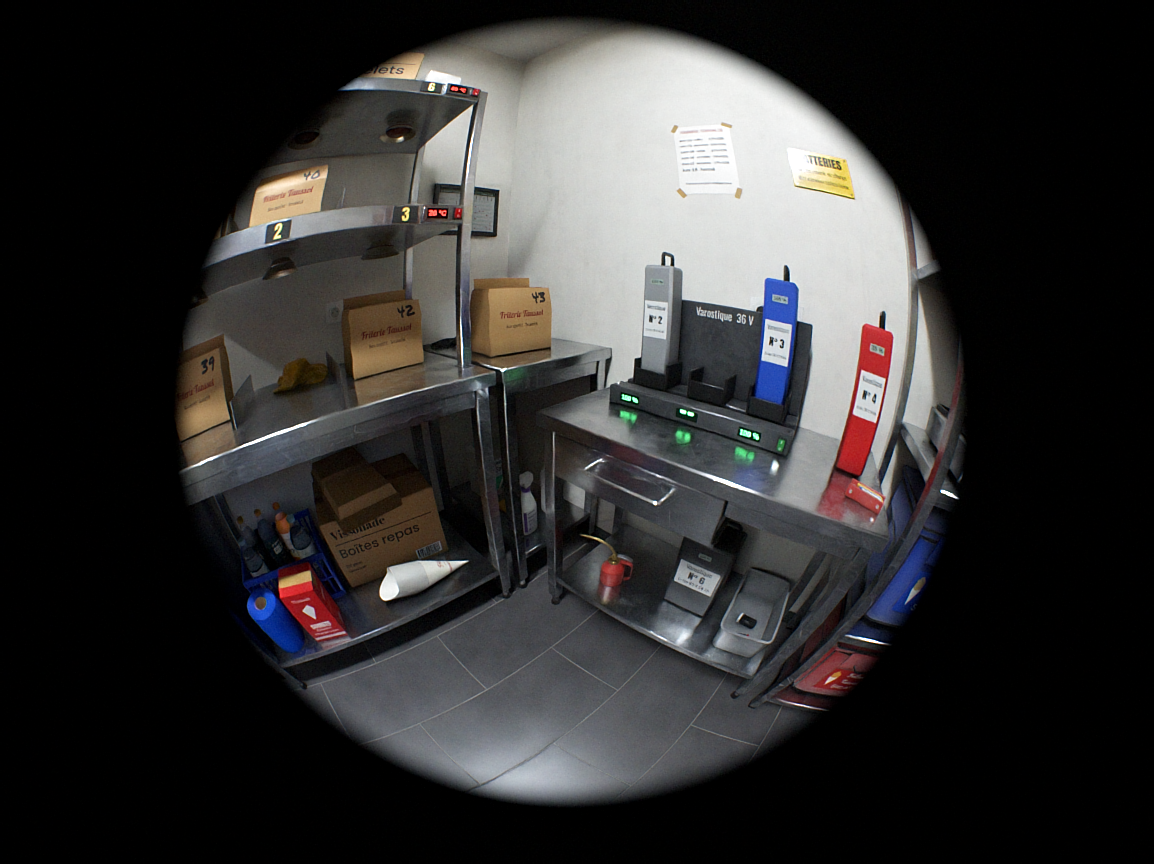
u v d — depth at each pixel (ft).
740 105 1.756
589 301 4.007
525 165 4.020
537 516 4.531
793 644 1.562
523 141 3.882
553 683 2.568
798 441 2.300
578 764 1.495
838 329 2.112
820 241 1.953
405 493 3.207
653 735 1.798
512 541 3.670
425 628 3.079
